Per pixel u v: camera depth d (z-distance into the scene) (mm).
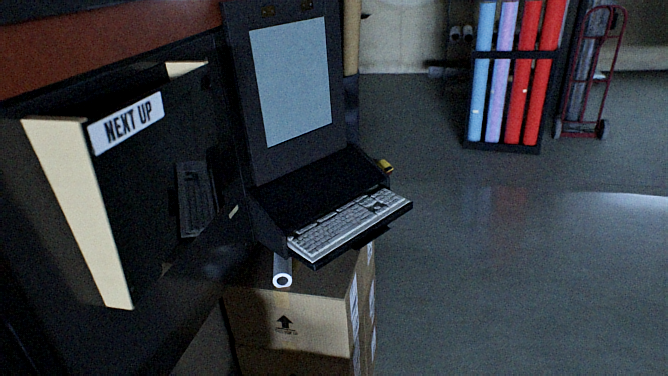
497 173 3643
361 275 1516
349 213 1384
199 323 1094
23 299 629
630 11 5539
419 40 6303
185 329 1034
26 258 627
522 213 3093
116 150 664
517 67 3615
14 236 608
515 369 1989
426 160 3954
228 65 1154
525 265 2604
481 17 3524
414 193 3442
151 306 905
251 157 1285
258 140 1278
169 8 903
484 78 3746
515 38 4073
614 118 4515
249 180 1323
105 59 744
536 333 2159
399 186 3559
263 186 1341
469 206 3220
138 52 821
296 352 1440
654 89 5203
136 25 812
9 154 594
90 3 654
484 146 4001
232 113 1191
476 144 4019
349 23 2715
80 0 637
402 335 2197
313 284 1331
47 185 652
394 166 3890
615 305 2291
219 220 1158
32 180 628
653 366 1969
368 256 1665
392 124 4815
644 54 5733
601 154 3820
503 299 2372
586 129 4066
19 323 621
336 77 1414
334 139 1504
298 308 1331
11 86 592
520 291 2417
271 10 1167
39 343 654
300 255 1249
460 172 3703
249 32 1151
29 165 622
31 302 640
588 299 2337
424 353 2094
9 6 539
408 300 2409
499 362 2026
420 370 2013
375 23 6331
